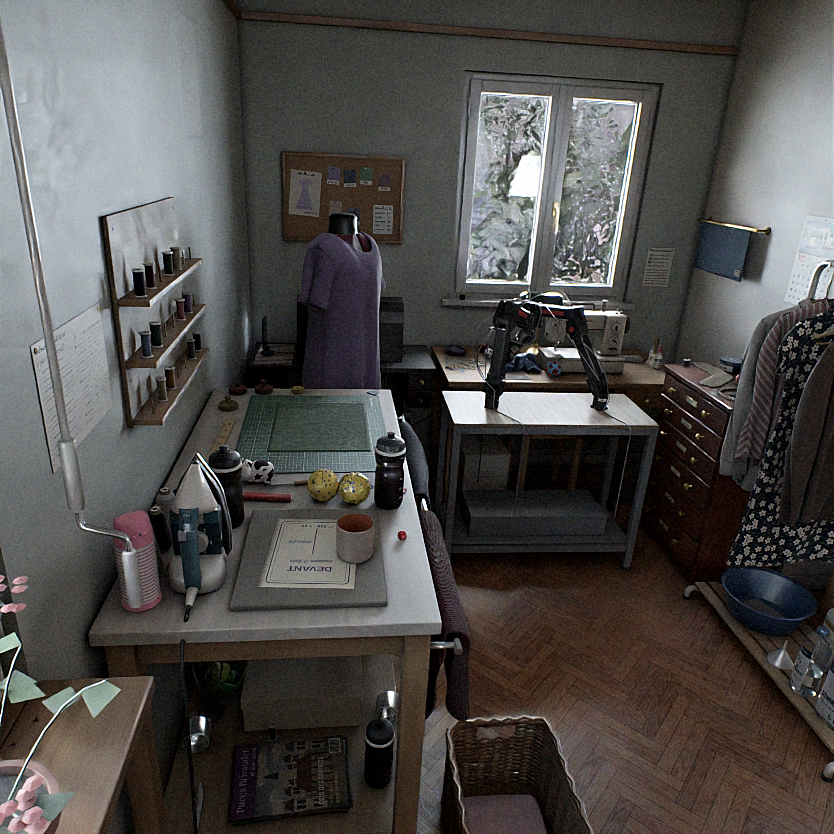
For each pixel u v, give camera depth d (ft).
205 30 7.261
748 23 10.186
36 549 3.217
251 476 5.497
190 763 4.160
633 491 11.581
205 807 5.191
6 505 2.922
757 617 8.057
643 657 8.041
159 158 5.408
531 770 6.214
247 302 10.751
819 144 8.674
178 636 3.867
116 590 4.169
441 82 10.179
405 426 7.541
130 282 4.538
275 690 5.855
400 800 4.720
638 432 8.847
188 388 6.499
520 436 12.702
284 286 11.121
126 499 4.593
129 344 4.522
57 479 3.456
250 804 5.163
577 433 8.771
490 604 8.851
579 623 8.575
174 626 3.886
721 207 10.882
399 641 4.224
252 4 9.522
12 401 2.973
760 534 7.794
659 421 10.275
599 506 9.840
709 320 11.220
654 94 10.688
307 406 7.253
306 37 9.754
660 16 10.152
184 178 6.294
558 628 8.464
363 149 10.429
